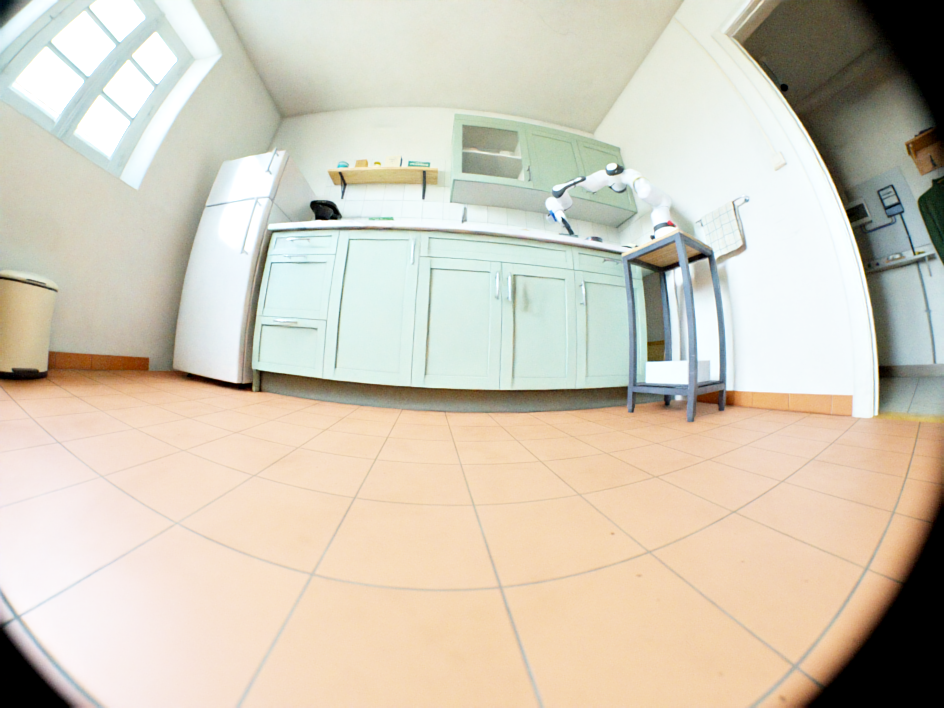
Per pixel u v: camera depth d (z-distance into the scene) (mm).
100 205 641
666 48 942
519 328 1281
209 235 1243
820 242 419
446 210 1976
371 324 1263
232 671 59
